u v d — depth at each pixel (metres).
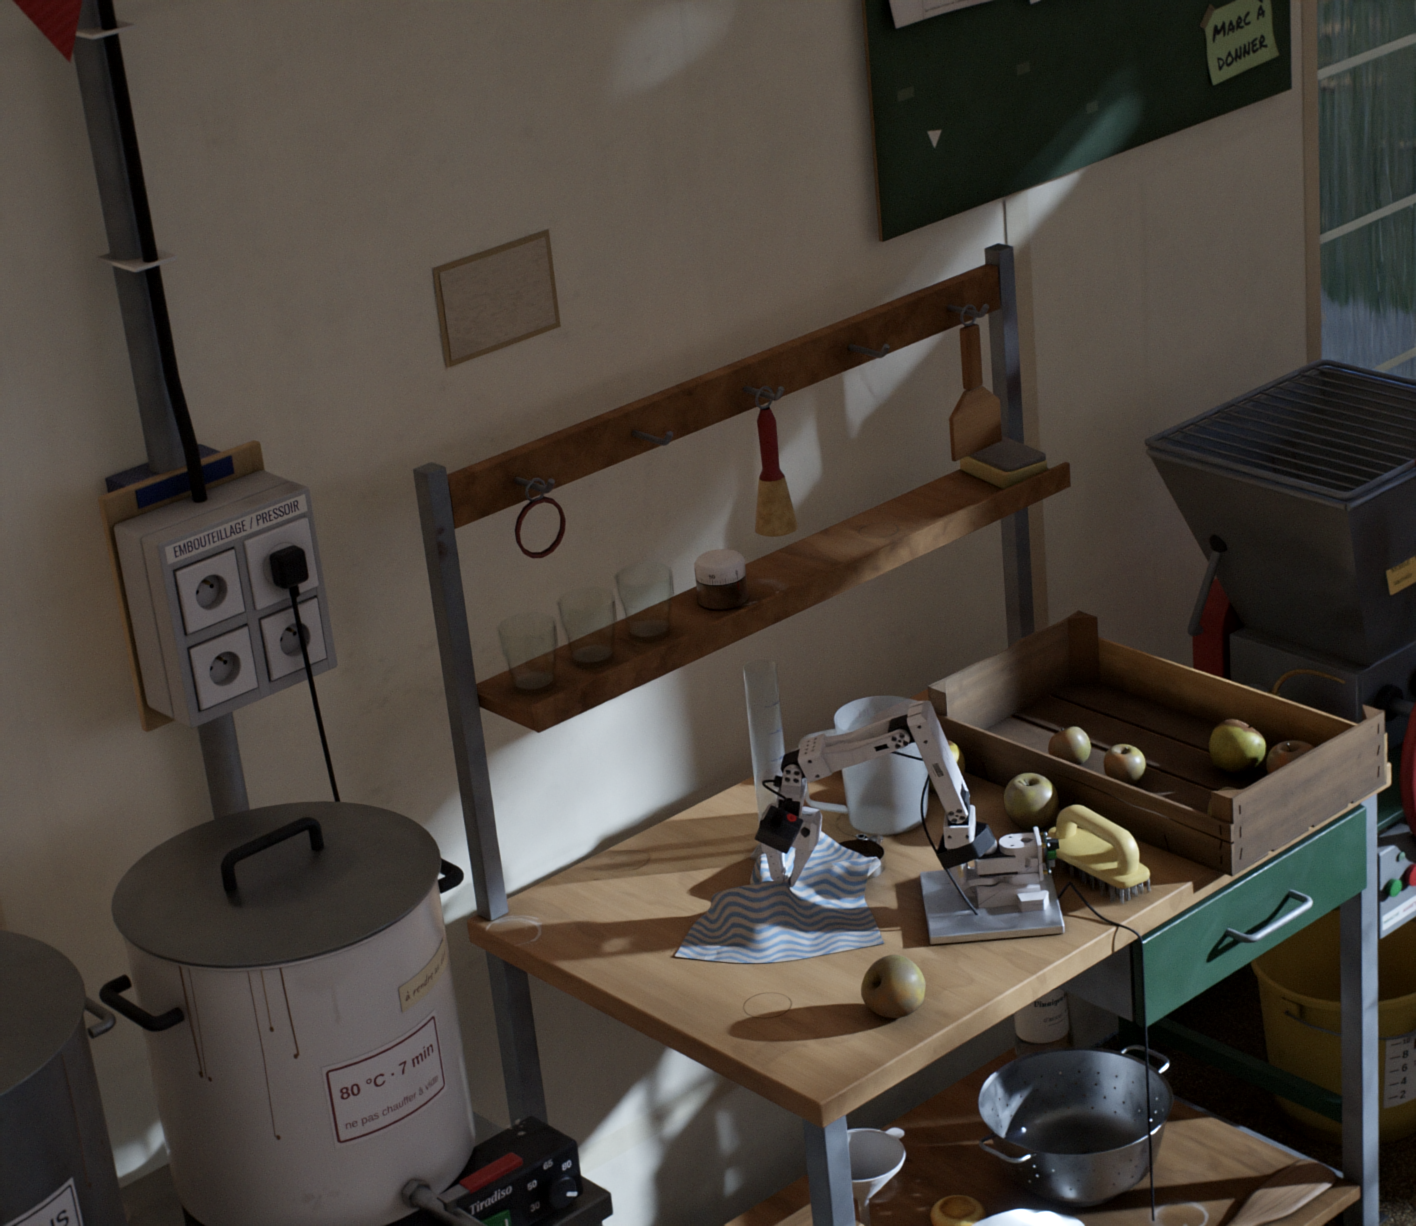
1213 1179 4.127
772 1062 3.341
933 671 4.367
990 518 3.946
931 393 4.213
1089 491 4.498
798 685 4.177
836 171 3.981
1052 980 3.481
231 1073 3.100
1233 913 3.686
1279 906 3.749
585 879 3.754
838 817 3.843
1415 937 4.615
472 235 3.598
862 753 3.510
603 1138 4.136
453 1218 3.139
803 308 4.003
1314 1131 4.552
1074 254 4.338
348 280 3.492
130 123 3.142
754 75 3.839
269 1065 3.089
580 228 3.708
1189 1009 4.922
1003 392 4.076
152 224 3.300
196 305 3.364
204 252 3.353
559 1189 3.290
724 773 4.117
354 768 3.682
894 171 4.017
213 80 3.304
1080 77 4.217
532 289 3.675
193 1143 3.174
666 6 3.711
